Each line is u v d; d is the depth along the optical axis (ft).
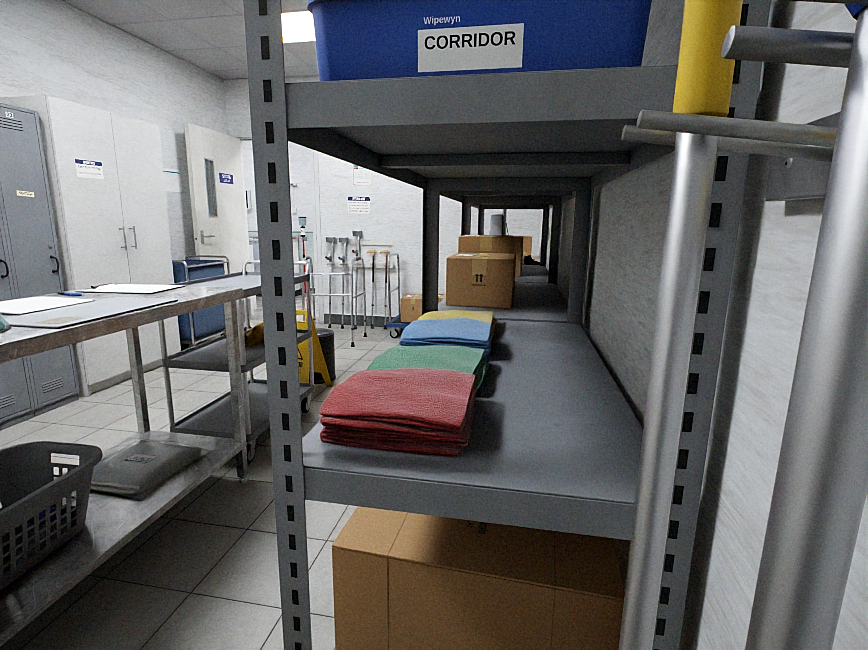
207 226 15.695
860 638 0.884
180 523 6.155
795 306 1.140
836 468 0.473
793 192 1.080
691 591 1.679
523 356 3.249
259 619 4.686
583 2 1.523
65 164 9.640
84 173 10.066
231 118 17.320
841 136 0.449
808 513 0.493
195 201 15.029
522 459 1.831
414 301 15.826
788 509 0.509
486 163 2.772
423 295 4.495
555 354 3.307
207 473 6.196
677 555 1.549
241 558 5.530
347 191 17.052
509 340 3.688
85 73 11.708
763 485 1.243
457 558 2.272
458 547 2.349
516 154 2.731
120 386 11.174
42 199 9.310
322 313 18.157
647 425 1.043
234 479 7.214
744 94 1.258
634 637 1.131
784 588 0.519
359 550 2.323
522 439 2.001
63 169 9.603
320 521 6.225
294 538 1.823
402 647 2.377
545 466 1.780
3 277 8.645
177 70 14.786
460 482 1.664
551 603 2.127
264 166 1.548
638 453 1.889
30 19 10.354
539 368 2.983
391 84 1.429
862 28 0.427
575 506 1.590
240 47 13.874
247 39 1.475
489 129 2.058
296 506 1.793
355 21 1.665
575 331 4.020
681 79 0.897
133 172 11.338
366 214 17.090
